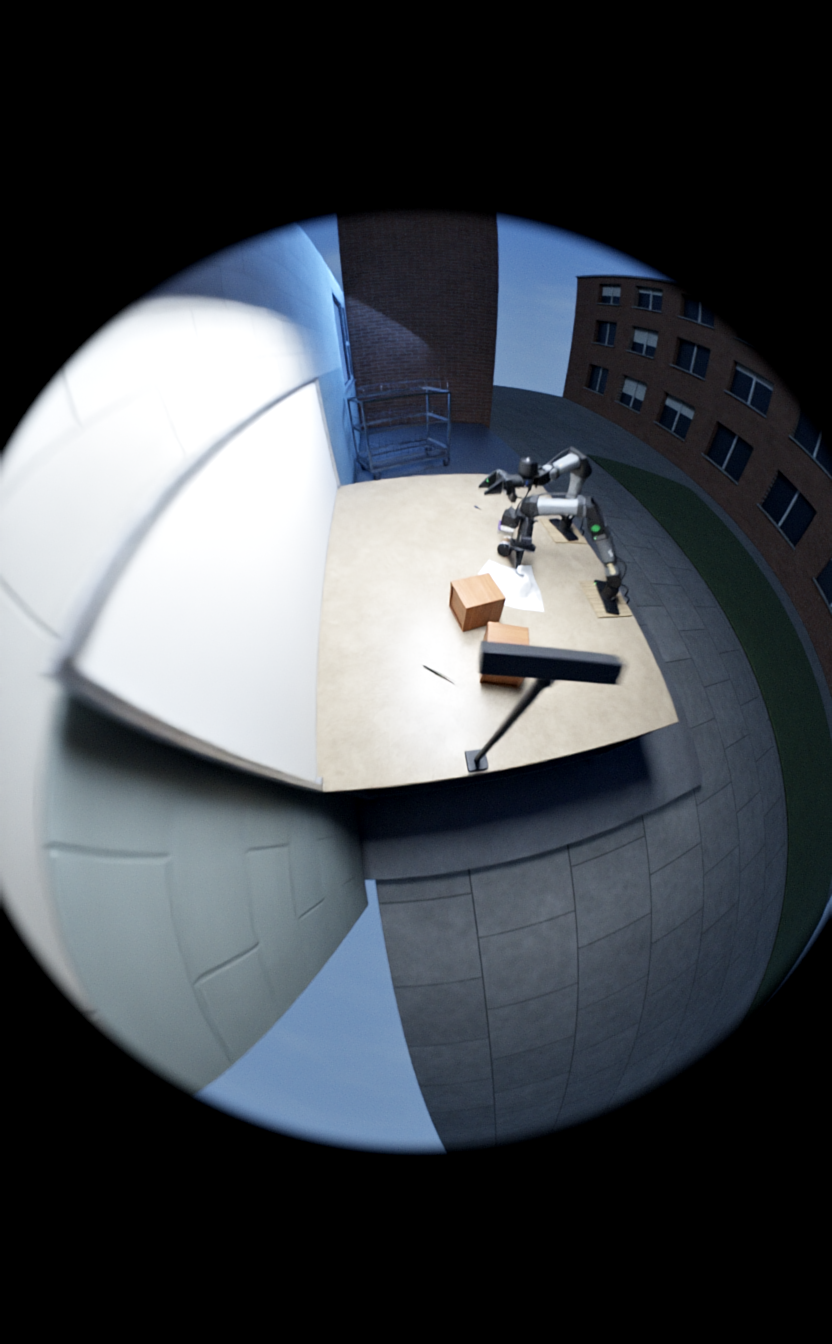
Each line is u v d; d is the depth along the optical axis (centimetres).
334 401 159.5
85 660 14.8
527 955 108.3
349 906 90.4
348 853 107.9
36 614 9.5
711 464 353.1
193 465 26.5
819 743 113.5
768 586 248.8
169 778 29.5
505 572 109.7
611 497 307.0
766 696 160.5
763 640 193.1
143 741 25.9
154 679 25.4
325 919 66.6
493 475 92.4
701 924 88.0
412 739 83.6
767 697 159.8
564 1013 80.2
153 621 25.4
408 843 131.2
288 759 62.3
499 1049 69.9
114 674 18.9
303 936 50.8
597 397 647.0
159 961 12.8
